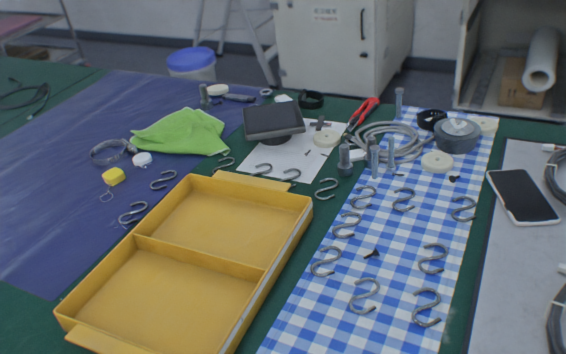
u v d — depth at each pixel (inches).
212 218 34.32
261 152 41.11
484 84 96.73
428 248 29.85
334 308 26.88
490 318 24.87
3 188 40.74
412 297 26.92
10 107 54.33
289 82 106.14
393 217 32.54
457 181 34.98
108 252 32.77
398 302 26.75
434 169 35.85
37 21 134.33
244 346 25.52
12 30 128.21
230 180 35.21
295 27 97.73
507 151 36.76
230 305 27.69
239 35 142.49
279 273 29.21
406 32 111.53
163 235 33.37
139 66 146.43
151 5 151.33
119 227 34.68
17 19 135.87
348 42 94.27
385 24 95.14
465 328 24.98
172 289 29.18
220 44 142.52
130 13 157.26
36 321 28.46
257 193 34.54
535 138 38.45
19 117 52.24
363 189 35.39
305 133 42.92
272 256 30.56
